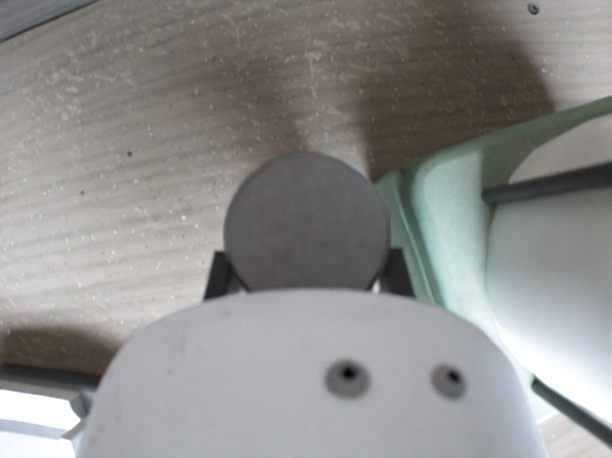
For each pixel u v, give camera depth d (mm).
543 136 114
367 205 86
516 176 109
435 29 180
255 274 86
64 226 181
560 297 73
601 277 61
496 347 60
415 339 53
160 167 181
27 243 181
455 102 180
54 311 181
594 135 78
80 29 181
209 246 181
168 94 181
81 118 181
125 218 181
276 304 57
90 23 181
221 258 88
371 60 180
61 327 181
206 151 181
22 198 181
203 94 180
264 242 86
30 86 181
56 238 181
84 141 181
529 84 180
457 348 54
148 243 181
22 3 169
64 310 181
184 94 181
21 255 181
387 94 180
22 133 181
